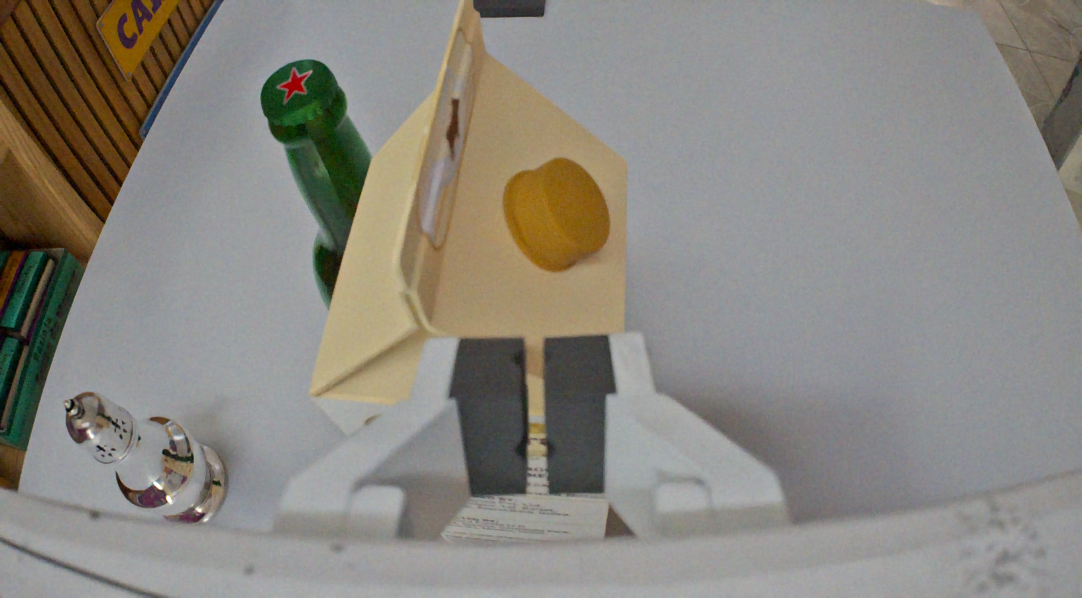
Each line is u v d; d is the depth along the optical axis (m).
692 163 0.449
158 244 0.451
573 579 0.050
